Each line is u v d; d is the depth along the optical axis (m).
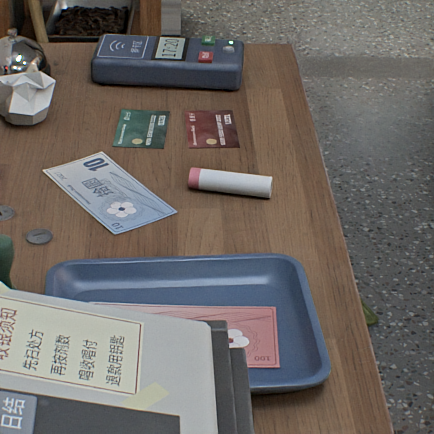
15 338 0.626
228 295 0.911
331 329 0.885
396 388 2.166
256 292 0.916
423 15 3.871
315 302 0.915
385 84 3.365
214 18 3.778
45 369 0.610
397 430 2.062
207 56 1.239
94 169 1.092
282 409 0.802
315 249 0.983
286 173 1.097
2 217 1.009
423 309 2.391
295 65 1.319
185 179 1.081
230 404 0.653
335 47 3.596
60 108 1.205
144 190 1.060
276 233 1.003
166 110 1.207
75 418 0.582
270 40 3.628
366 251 2.579
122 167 1.098
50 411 0.582
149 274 0.922
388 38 3.678
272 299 0.908
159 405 0.609
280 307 0.899
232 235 0.998
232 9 3.855
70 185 1.064
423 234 2.648
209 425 0.605
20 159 1.106
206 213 1.029
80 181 1.071
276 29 3.710
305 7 3.894
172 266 0.923
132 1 3.095
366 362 0.850
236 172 1.096
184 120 1.188
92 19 3.003
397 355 2.254
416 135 3.085
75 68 1.295
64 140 1.142
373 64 3.490
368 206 2.751
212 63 1.234
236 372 0.697
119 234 0.994
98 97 1.230
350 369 0.843
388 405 2.122
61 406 0.587
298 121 1.194
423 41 3.668
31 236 0.984
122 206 1.034
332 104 3.235
